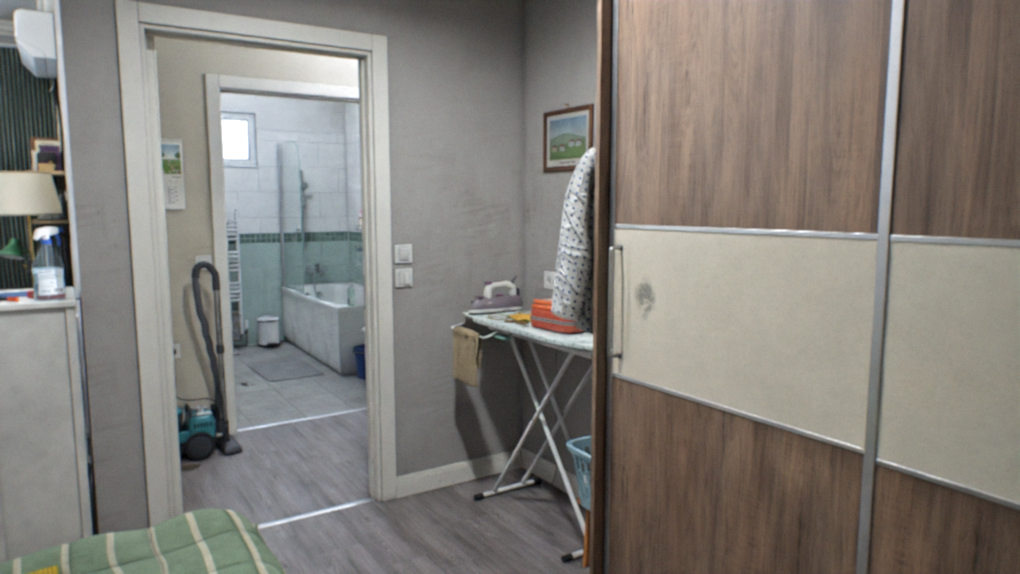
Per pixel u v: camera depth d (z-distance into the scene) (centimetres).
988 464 124.6
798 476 161.5
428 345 331.1
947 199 127.4
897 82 133.2
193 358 402.4
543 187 336.8
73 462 258.9
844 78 145.8
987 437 124.4
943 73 126.6
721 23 171.5
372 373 320.5
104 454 261.1
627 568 214.9
